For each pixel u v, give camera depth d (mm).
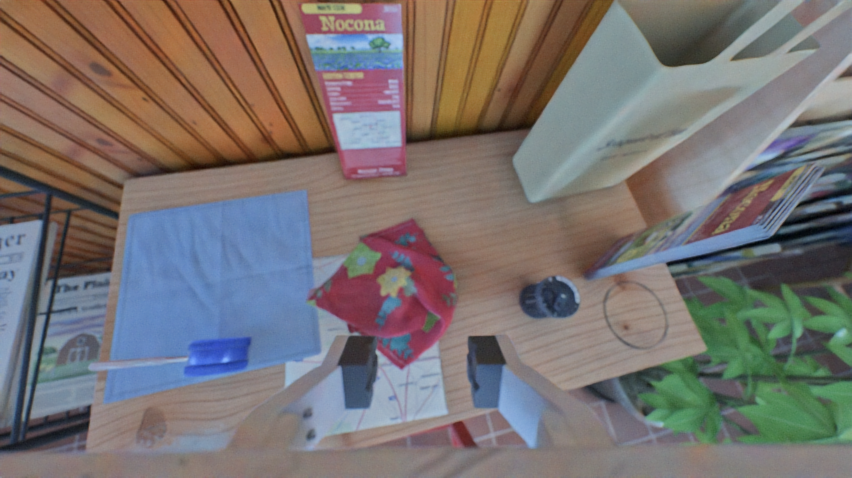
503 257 418
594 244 438
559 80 432
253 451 50
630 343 391
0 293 363
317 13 270
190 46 278
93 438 307
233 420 323
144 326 347
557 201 458
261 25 274
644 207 571
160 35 264
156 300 357
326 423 79
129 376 328
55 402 543
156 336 344
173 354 339
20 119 311
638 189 577
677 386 634
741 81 261
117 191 457
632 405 842
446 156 469
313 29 279
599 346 386
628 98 248
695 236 267
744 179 601
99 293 613
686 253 271
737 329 599
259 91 341
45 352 569
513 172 470
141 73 293
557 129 349
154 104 329
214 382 334
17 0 222
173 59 286
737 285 650
